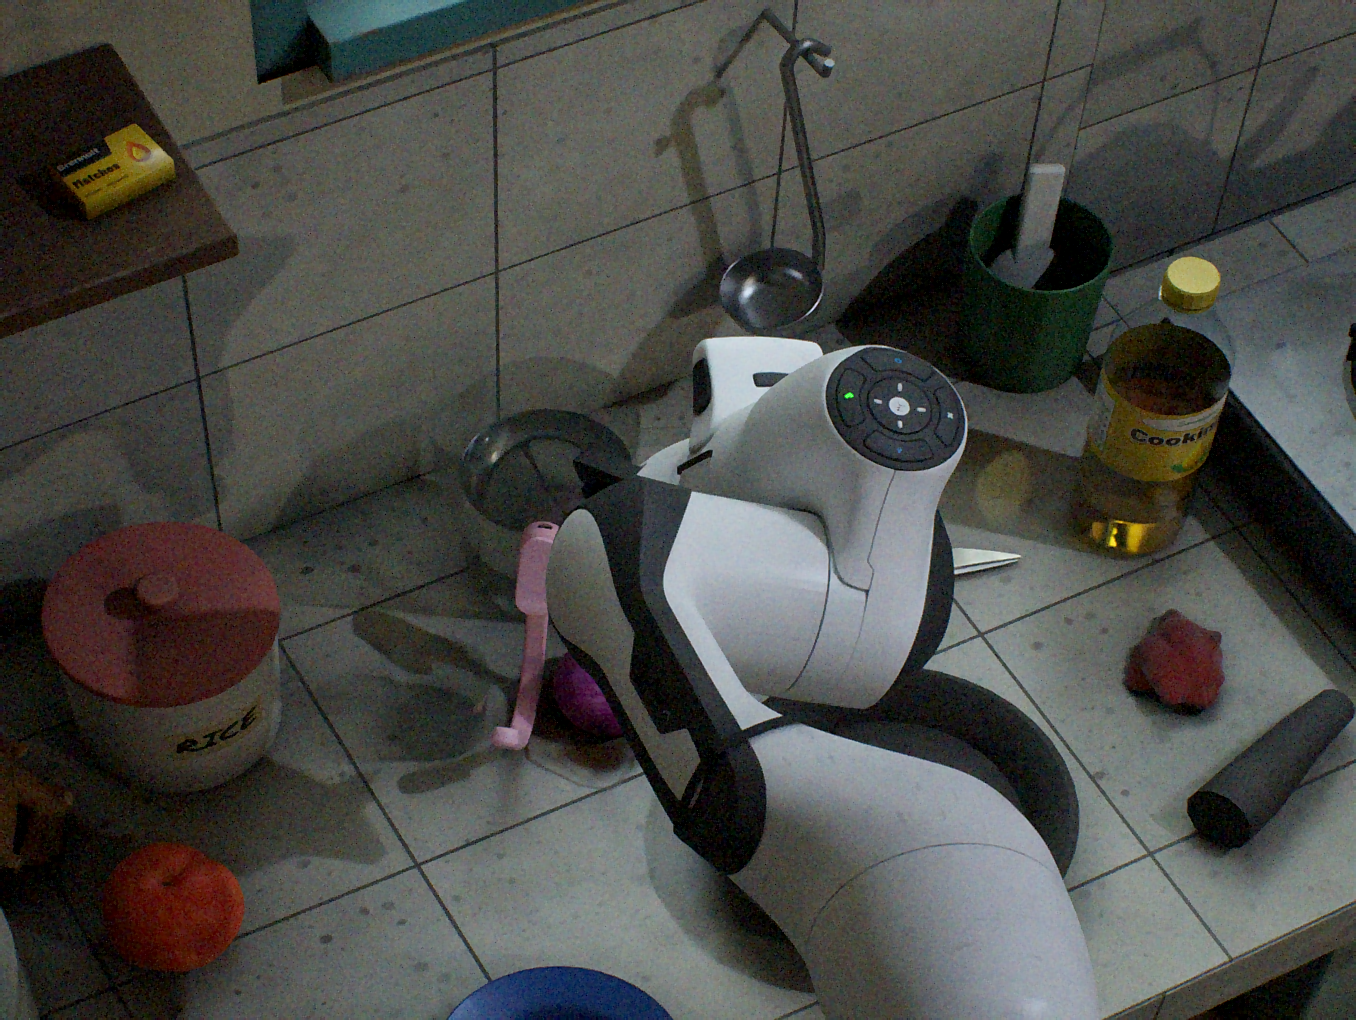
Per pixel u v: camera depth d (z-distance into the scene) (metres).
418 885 1.968
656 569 1.447
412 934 1.947
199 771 1.979
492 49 1.839
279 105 1.797
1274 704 2.073
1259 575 2.137
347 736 2.033
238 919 1.896
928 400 1.493
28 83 1.662
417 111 1.852
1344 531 2.056
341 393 2.042
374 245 1.935
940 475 1.486
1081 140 2.221
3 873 1.962
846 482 1.481
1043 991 1.224
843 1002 1.258
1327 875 1.994
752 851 1.333
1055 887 1.289
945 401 1.496
